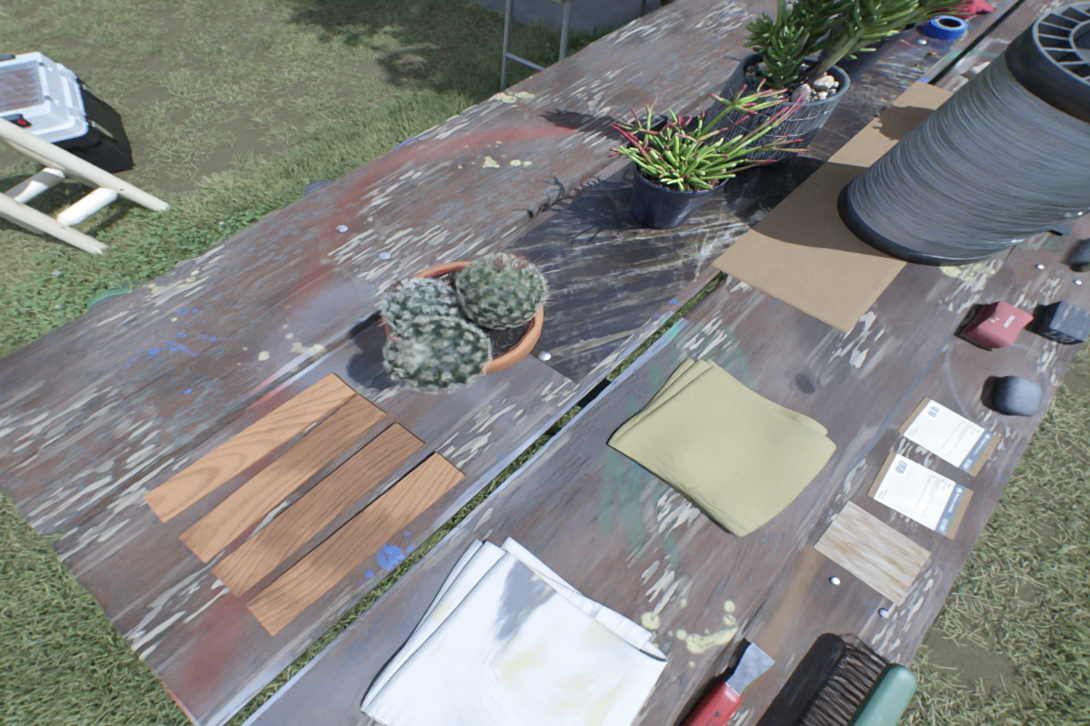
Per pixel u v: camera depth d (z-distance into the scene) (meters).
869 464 0.625
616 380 0.371
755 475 0.325
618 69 0.585
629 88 0.625
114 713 0.807
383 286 0.411
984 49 0.620
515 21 1.982
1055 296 0.770
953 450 0.635
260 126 1.610
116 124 1.538
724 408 0.353
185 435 0.342
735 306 0.406
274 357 0.375
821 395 0.364
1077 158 0.284
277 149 1.551
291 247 0.478
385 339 0.385
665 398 0.358
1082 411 1.114
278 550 0.302
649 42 0.618
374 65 1.804
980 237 0.375
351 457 0.335
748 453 0.331
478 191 0.473
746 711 0.491
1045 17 0.299
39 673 0.807
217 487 0.322
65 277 1.239
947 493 0.606
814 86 0.411
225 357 0.374
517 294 0.229
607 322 0.394
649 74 0.581
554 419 0.351
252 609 0.286
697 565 0.302
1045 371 0.699
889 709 0.444
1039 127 0.285
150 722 0.788
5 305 1.187
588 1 2.061
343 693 0.267
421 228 0.447
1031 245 0.826
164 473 0.328
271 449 0.333
